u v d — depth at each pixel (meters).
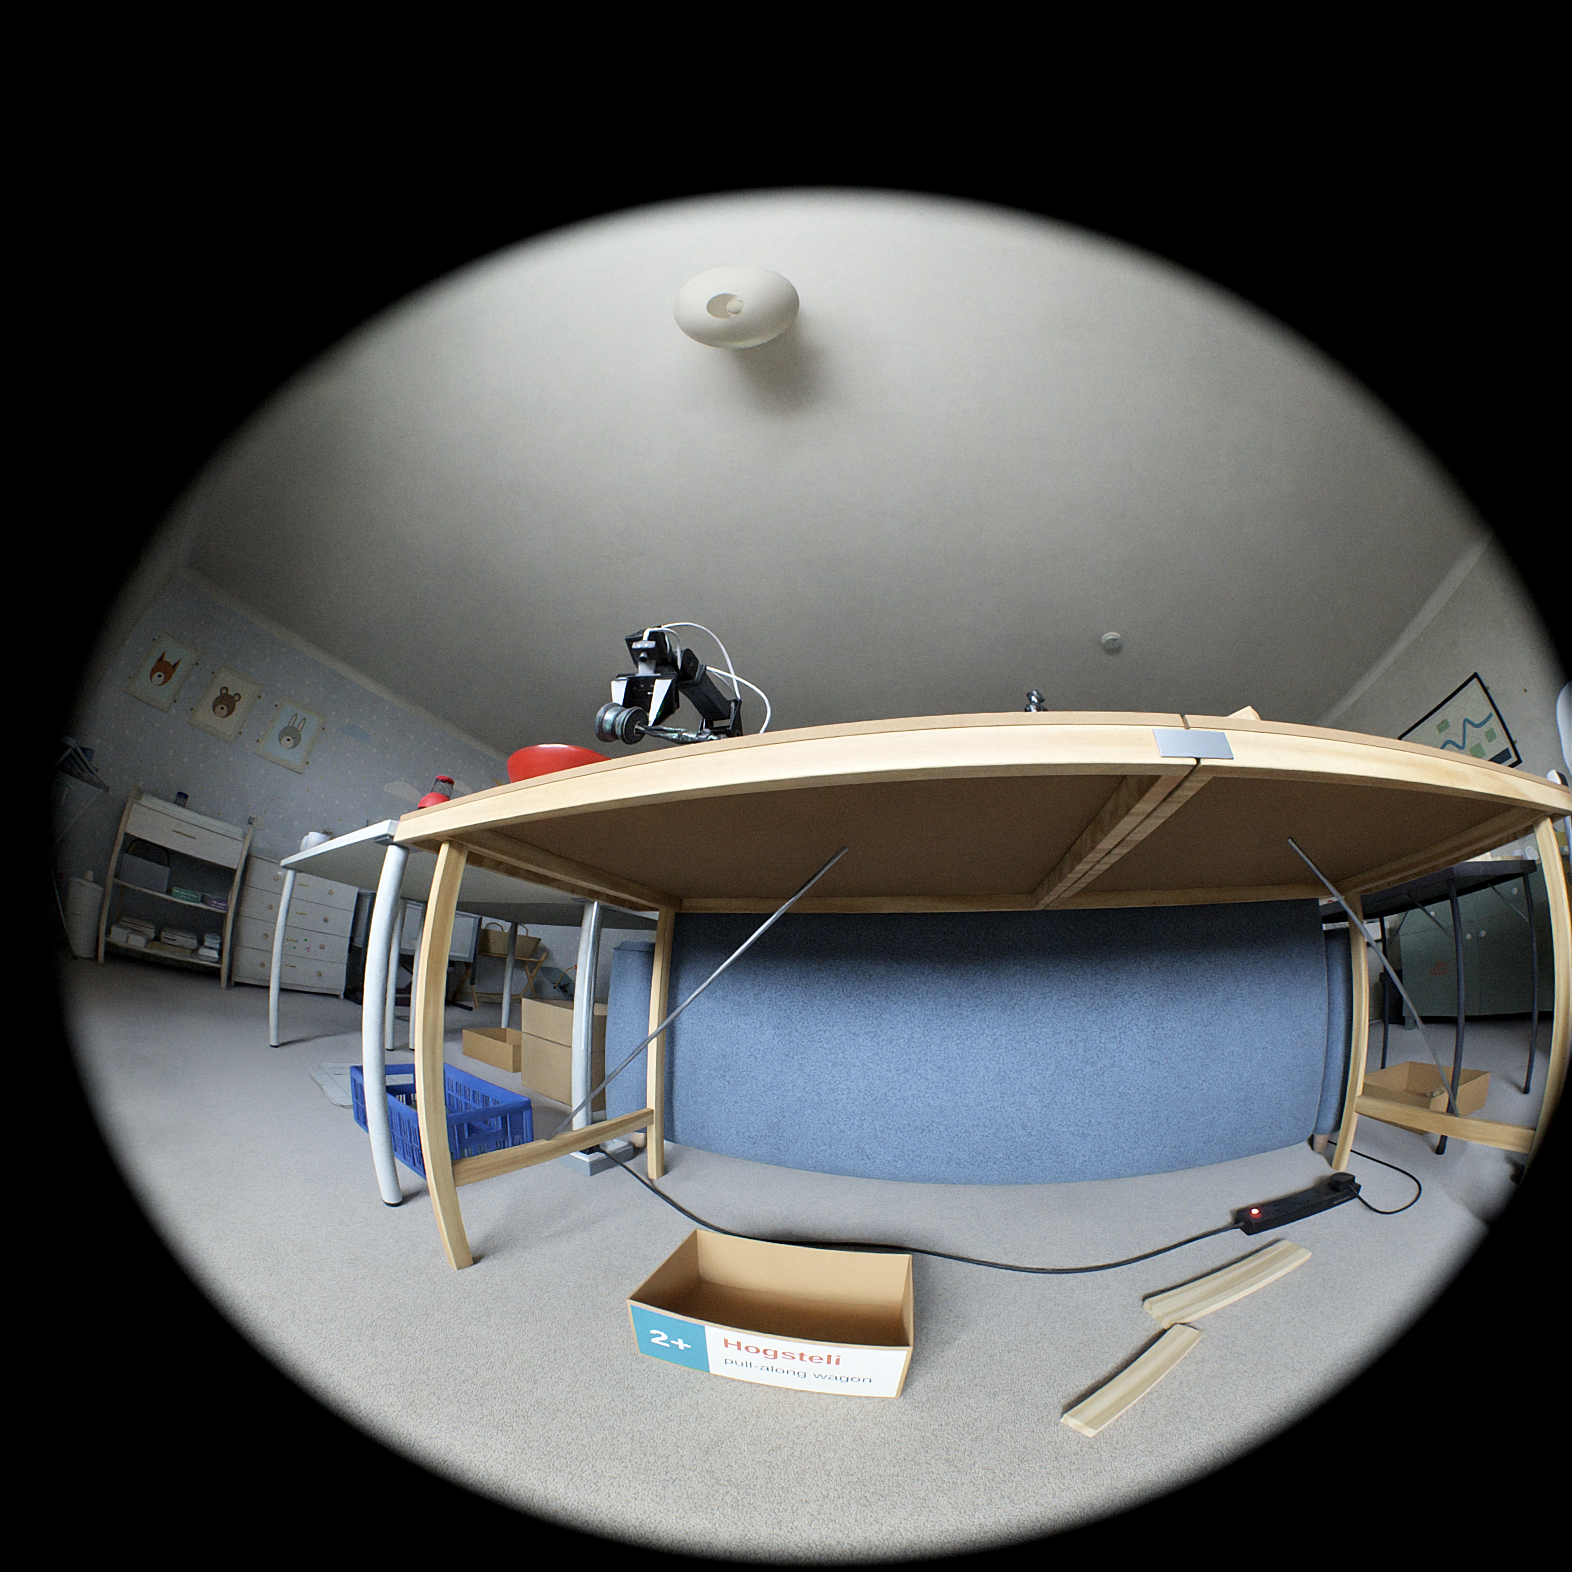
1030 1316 0.324
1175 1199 0.545
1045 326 0.362
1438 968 0.808
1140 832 0.357
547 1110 1.084
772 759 0.308
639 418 0.833
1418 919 0.998
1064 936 0.791
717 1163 0.919
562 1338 0.238
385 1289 0.180
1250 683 1.887
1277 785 0.277
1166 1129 0.614
